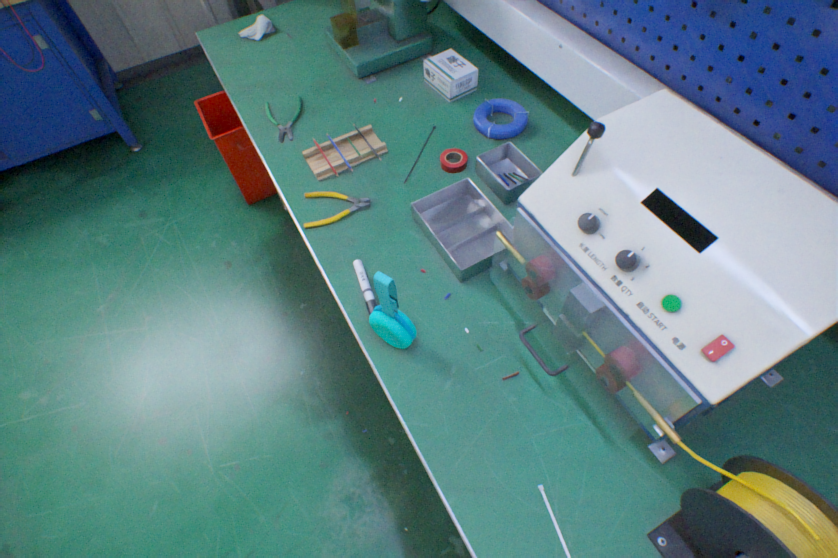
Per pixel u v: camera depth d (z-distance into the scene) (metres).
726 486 0.549
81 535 1.422
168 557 1.374
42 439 1.599
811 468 0.672
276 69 1.340
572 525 0.650
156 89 2.752
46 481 1.519
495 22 1.149
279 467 1.498
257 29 1.431
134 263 2.014
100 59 2.621
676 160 0.625
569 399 0.750
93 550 1.397
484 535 0.650
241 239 2.053
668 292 0.586
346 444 1.526
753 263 0.541
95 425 1.615
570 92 1.020
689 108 0.683
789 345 0.508
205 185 2.262
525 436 0.722
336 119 1.193
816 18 0.631
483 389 0.768
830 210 0.562
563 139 1.097
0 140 2.096
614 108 0.928
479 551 0.640
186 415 1.615
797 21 0.652
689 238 0.584
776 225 0.555
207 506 1.446
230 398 1.640
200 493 1.469
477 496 0.679
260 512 1.427
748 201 0.578
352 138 1.134
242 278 1.932
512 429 0.729
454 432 0.732
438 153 1.097
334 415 1.583
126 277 1.973
